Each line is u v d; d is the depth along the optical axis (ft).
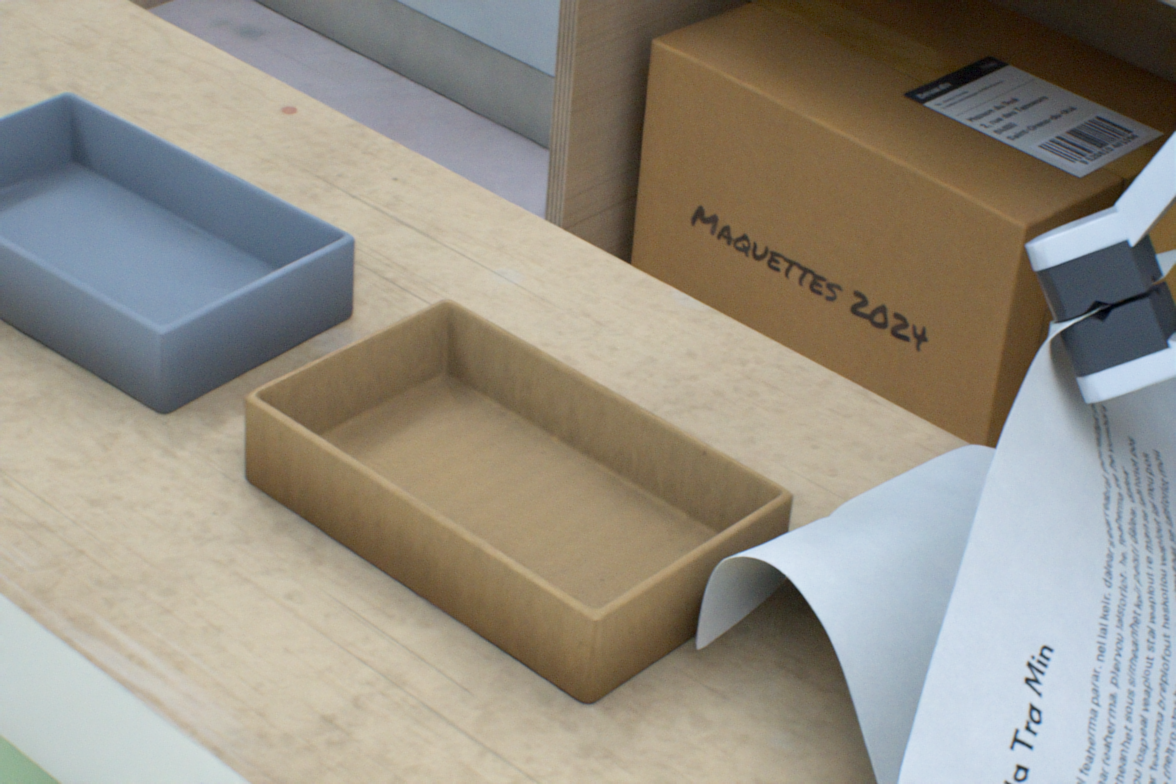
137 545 1.665
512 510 1.711
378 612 1.624
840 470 1.795
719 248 5.927
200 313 1.777
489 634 1.601
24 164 2.029
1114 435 1.504
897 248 5.508
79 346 1.824
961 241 5.368
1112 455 1.487
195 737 1.513
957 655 1.324
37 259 1.820
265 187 2.078
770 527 1.636
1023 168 5.433
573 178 6.010
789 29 5.937
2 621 1.438
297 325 1.867
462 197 2.087
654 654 1.592
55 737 1.360
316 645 1.592
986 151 5.487
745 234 5.840
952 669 1.320
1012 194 5.330
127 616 1.603
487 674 1.581
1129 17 6.073
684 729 1.550
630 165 6.165
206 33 8.210
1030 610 1.364
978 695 1.326
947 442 1.834
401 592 1.643
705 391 1.868
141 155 2.004
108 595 1.620
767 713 1.568
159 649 1.579
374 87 7.972
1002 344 5.384
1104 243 1.399
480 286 1.971
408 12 7.906
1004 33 6.002
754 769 1.524
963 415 5.541
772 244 5.789
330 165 2.117
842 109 5.607
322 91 7.924
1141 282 1.396
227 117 2.176
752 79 5.701
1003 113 5.641
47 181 2.041
